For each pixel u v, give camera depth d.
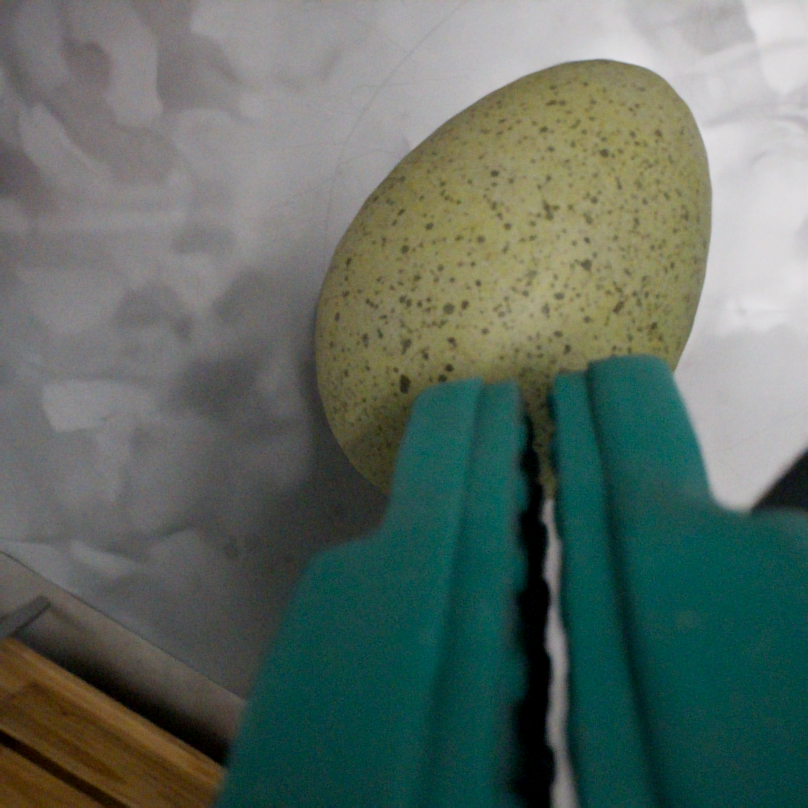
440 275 0.085
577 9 0.122
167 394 0.166
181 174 0.148
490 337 0.084
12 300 0.167
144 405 0.168
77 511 0.183
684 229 0.089
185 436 0.168
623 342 0.087
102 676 1.464
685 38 0.119
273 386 0.159
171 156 0.147
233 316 0.155
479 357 0.085
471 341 0.085
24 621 1.358
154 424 0.169
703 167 0.092
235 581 0.179
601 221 0.083
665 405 0.051
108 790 1.197
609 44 0.122
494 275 0.083
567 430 0.052
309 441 0.161
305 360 0.155
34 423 0.177
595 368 0.059
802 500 0.140
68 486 0.181
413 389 0.089
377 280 0.090
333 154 0.139
